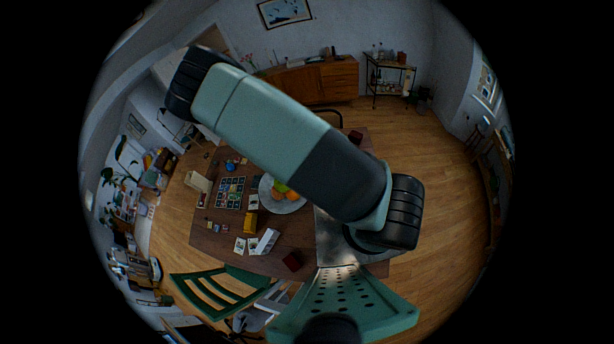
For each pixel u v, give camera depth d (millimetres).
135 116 1399
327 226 336
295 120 112
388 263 378
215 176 887
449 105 1023
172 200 1979
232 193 749
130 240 1456
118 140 1766
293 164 123
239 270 741
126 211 2020
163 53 910
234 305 365
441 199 897
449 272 387
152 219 1900
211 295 383
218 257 563
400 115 1647
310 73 1516
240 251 565
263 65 1777
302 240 541
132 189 2620
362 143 721
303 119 111
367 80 1756
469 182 747
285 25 1188
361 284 120
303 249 518
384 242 134
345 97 1771
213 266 1168
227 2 694
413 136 1407
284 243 551
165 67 977
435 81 1160
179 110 110
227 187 782
